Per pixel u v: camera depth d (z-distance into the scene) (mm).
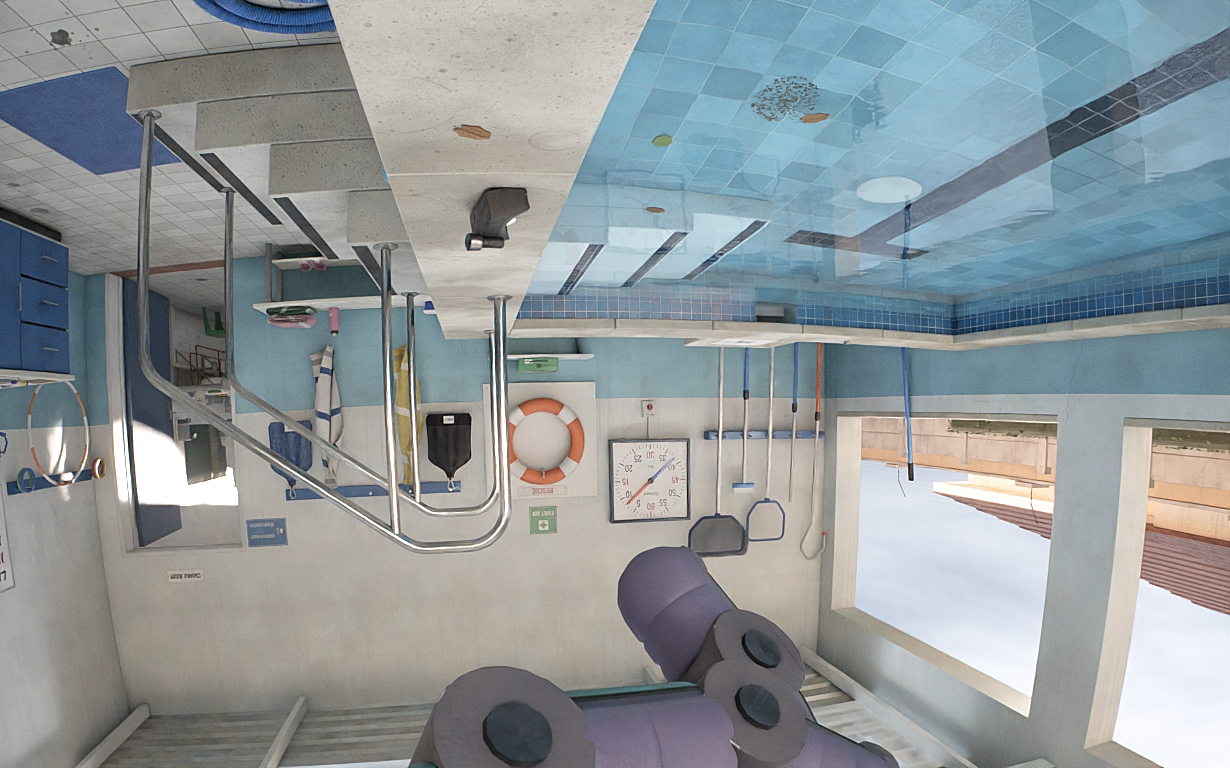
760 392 5074
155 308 4887
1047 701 2978
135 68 1652
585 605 5087
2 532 3162
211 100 1727
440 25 537
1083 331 2407
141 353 1834
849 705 4559
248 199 2242
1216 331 1968
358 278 4427
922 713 4051
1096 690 2676
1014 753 3200
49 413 3685
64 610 3804
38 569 3535
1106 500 2602
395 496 2057
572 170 959
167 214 3124
